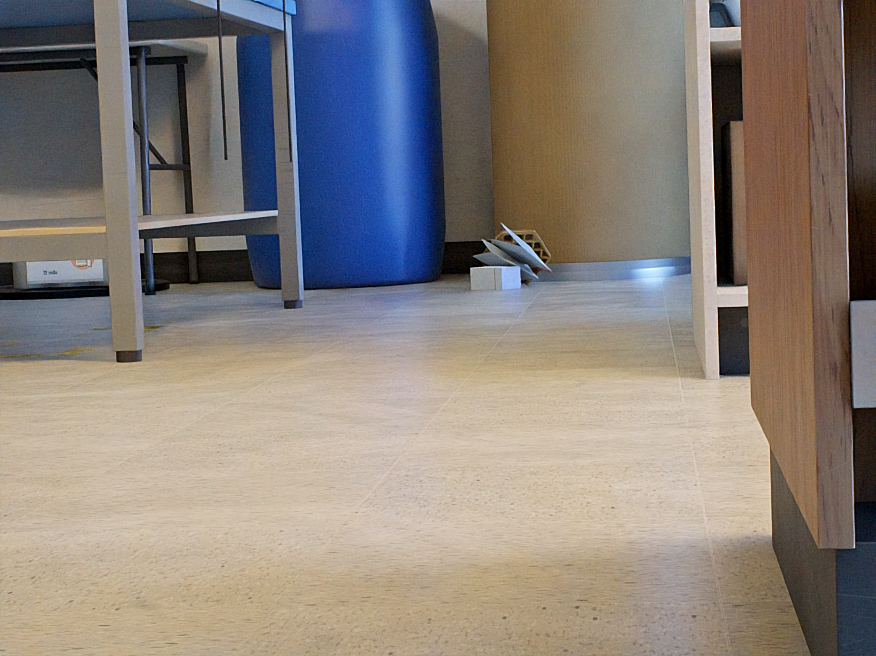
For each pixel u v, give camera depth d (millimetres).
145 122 5217
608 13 5012
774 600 1241
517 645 1149
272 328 3818
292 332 3691
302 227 5146
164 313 4426
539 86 5071
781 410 1133
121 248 3161
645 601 1253
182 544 1522
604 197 5050
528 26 5074
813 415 915
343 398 2515
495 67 5209
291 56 4384
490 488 1736
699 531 1488
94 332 3906
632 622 1196
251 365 3037
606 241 5060
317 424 2252
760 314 1310
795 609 1202
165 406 2506
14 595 1352
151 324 4075
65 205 5851
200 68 5768
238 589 1342
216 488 1800
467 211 5716
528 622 1207
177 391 2688
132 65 5664
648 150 5074
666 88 5103
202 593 1333
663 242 5117
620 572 1347
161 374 2948
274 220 4395
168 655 1159
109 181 3154
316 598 1302
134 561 1459
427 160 5247
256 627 1224
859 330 897
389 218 5158
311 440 2113
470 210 5715
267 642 1182
